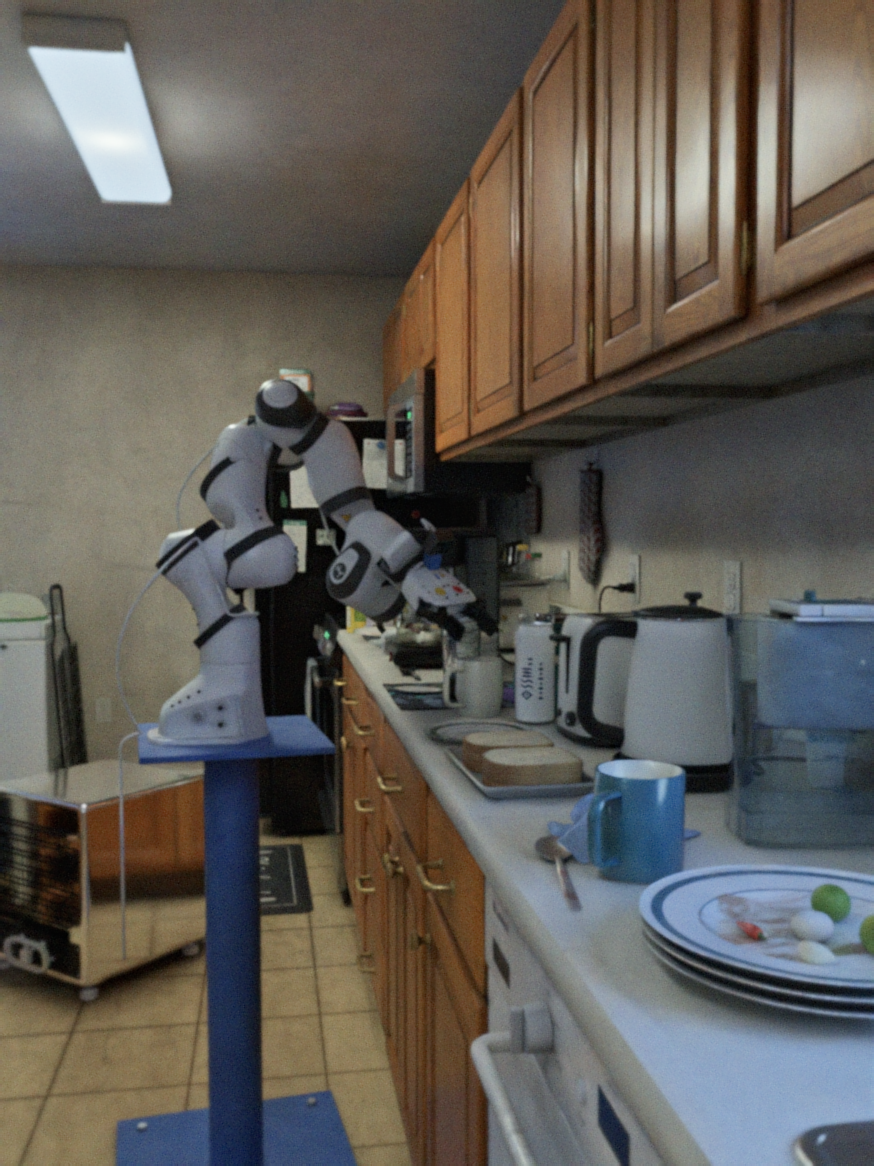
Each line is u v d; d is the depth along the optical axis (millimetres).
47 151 3428
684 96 1399
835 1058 661
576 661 1623
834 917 817
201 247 4596
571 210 1919
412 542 1897
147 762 1839
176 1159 2104
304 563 4281
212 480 2066
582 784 1298
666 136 1463
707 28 1324
